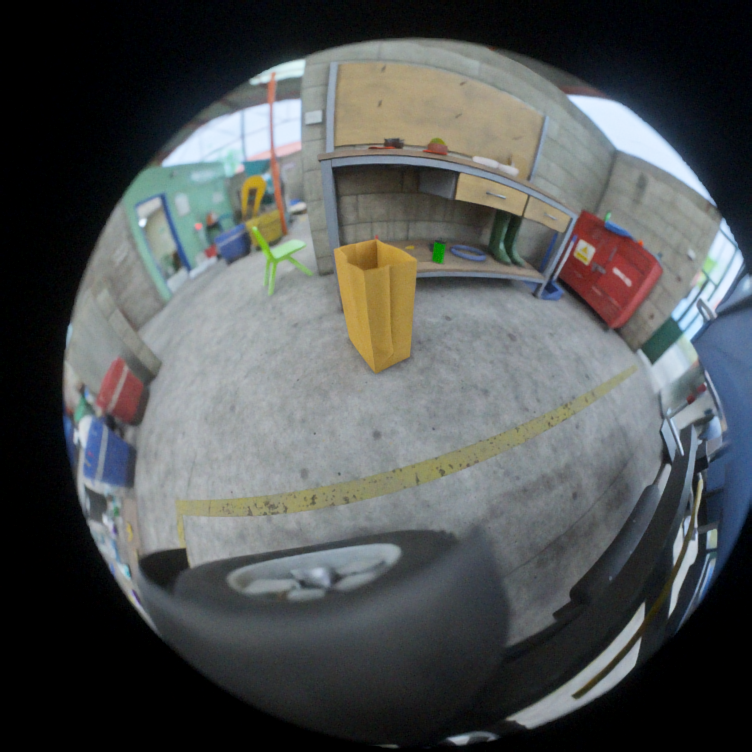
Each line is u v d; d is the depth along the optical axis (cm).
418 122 40.1
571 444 69.3
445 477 60.9
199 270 159.3
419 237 118.7
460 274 99.5
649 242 57.4
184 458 47.2
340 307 99.7
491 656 5.9
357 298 53.4
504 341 96.7
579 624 8.5
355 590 12.2
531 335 103.0
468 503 56.8
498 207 65.5
